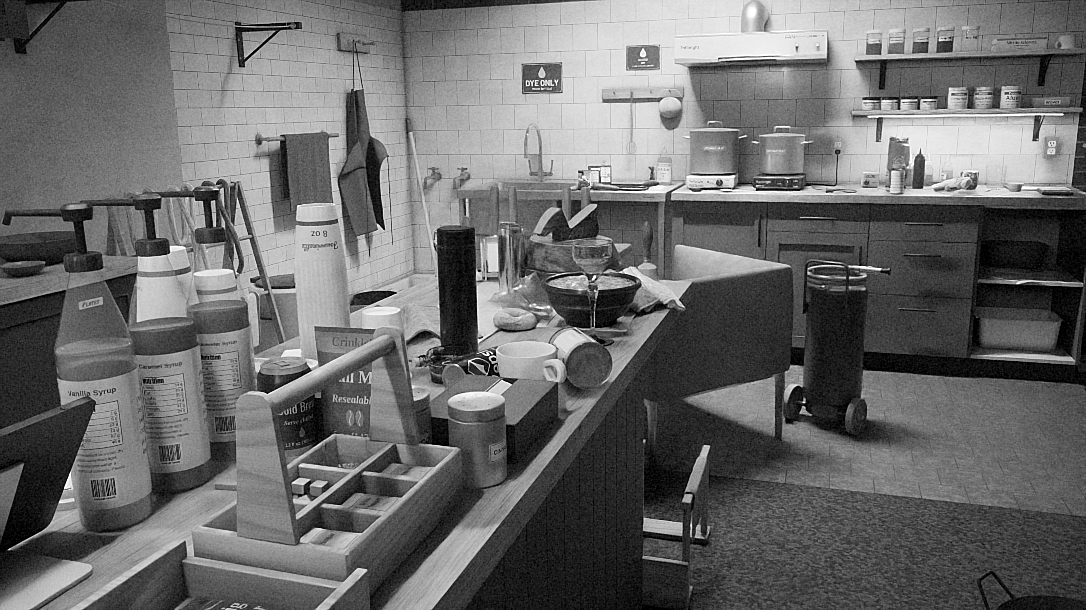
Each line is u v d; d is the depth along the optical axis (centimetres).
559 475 109.5
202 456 99.4
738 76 488.8
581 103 519.8
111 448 87.6
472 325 147.6
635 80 507.0
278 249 433.3
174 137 360.9
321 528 82.1
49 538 88.1
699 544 270.6
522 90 529.1
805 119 482.5
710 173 461.3
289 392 75.5
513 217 233.4
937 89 459.0
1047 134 447.6
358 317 180.6
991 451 338.0
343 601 67.0
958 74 454.5
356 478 88.0
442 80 544.1
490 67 532.7
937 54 435.8
